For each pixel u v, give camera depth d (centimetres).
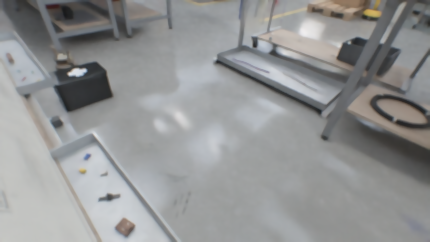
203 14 361.6
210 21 333.0
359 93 155.7
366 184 116.9
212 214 98.9
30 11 316.8
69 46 230.8
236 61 216.8
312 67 227.1
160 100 165.0
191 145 131.1
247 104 167.9
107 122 142.4
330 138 143.5
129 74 192.6
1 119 46.1
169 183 110.0
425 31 363.3
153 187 107.7
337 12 424.3
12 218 27.7
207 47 251.9
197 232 92.5
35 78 74.7
